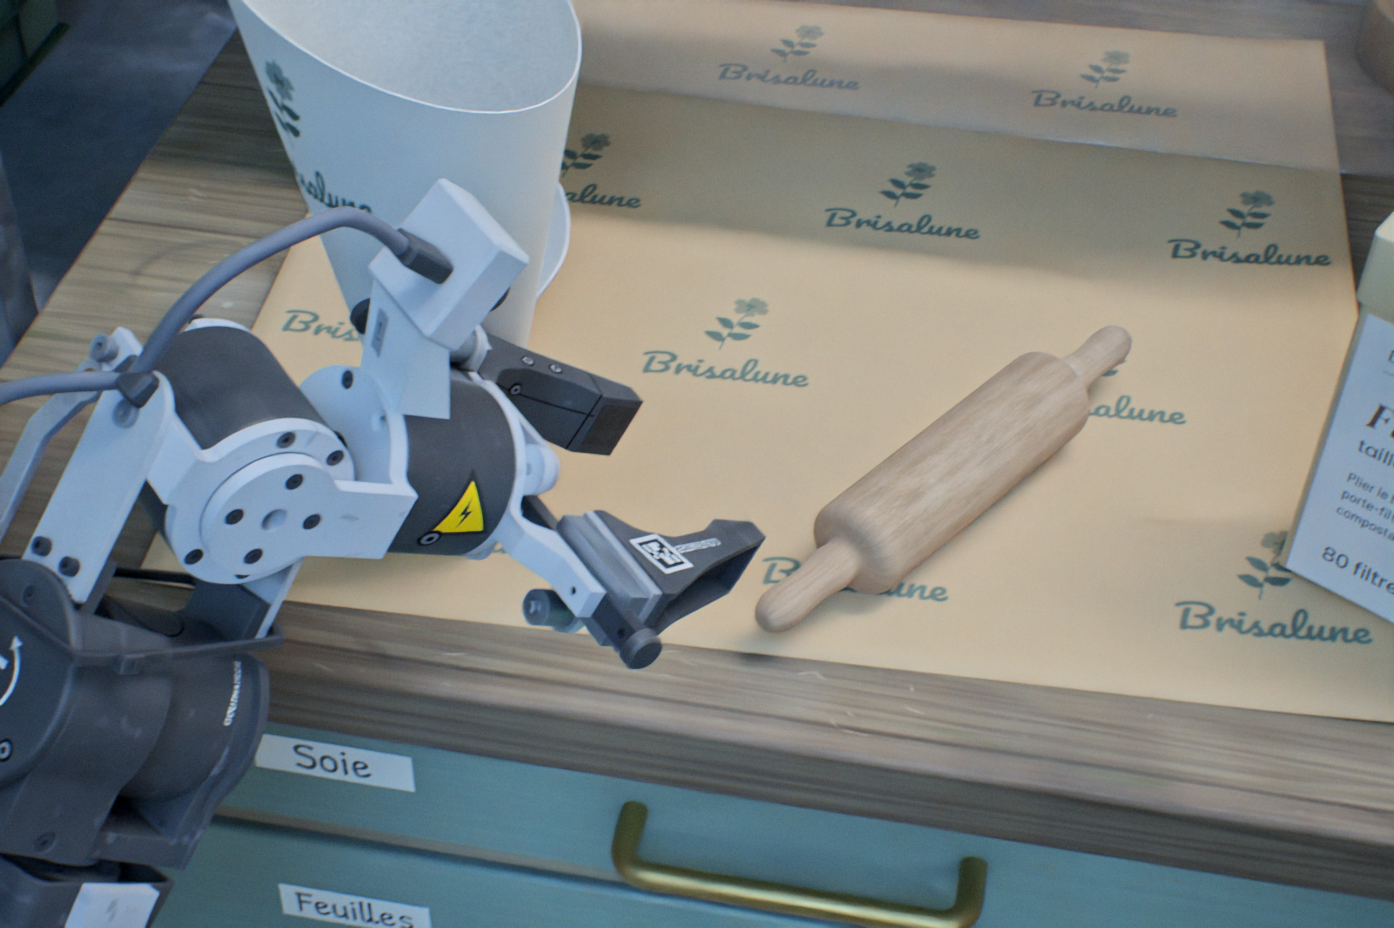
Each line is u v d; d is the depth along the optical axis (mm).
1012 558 911
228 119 1151
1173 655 871
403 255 623
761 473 949
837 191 1106
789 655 869
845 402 984
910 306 1037
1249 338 1020
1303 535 882
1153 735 840
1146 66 1196
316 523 636
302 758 937
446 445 671
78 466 620
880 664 866
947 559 910
